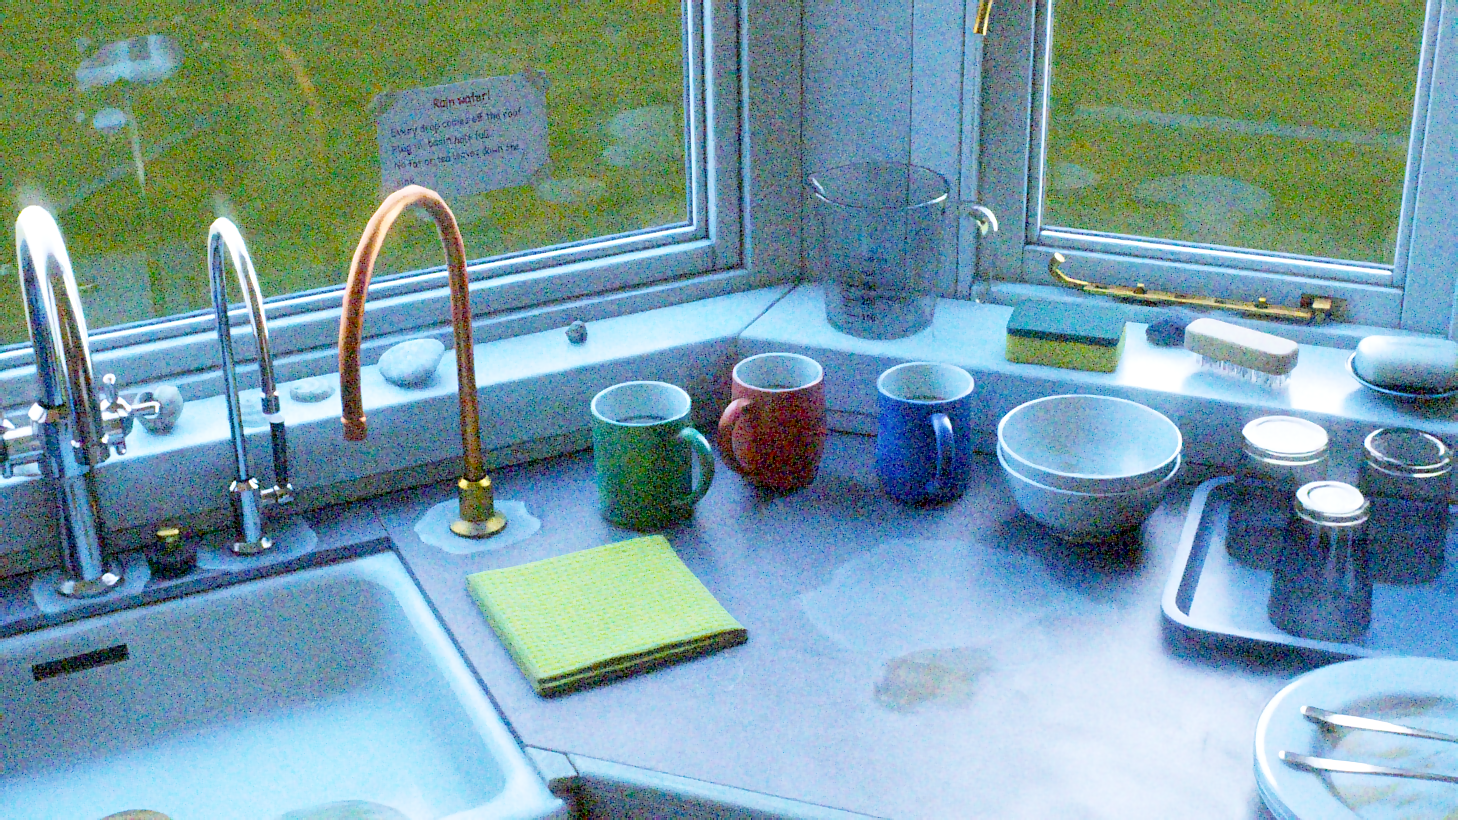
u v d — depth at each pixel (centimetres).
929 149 188.7
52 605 164.7
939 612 161.5
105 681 166.4
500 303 188.1
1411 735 139.7
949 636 158.4
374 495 180.9
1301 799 134.3
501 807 143.0
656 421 177.3
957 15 182.6
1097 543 170.2
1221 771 142.9
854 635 158.8
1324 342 183.5
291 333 181.0
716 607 161.2
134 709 168.1
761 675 154.3
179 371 178.3
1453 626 157.6
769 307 193.1
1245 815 138.6
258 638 170.6
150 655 167.2
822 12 186.8
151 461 169.5
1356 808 135.6
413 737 166.8
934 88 186.2
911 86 187.1
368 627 173.3
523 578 165.3
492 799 144.3
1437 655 154.2
